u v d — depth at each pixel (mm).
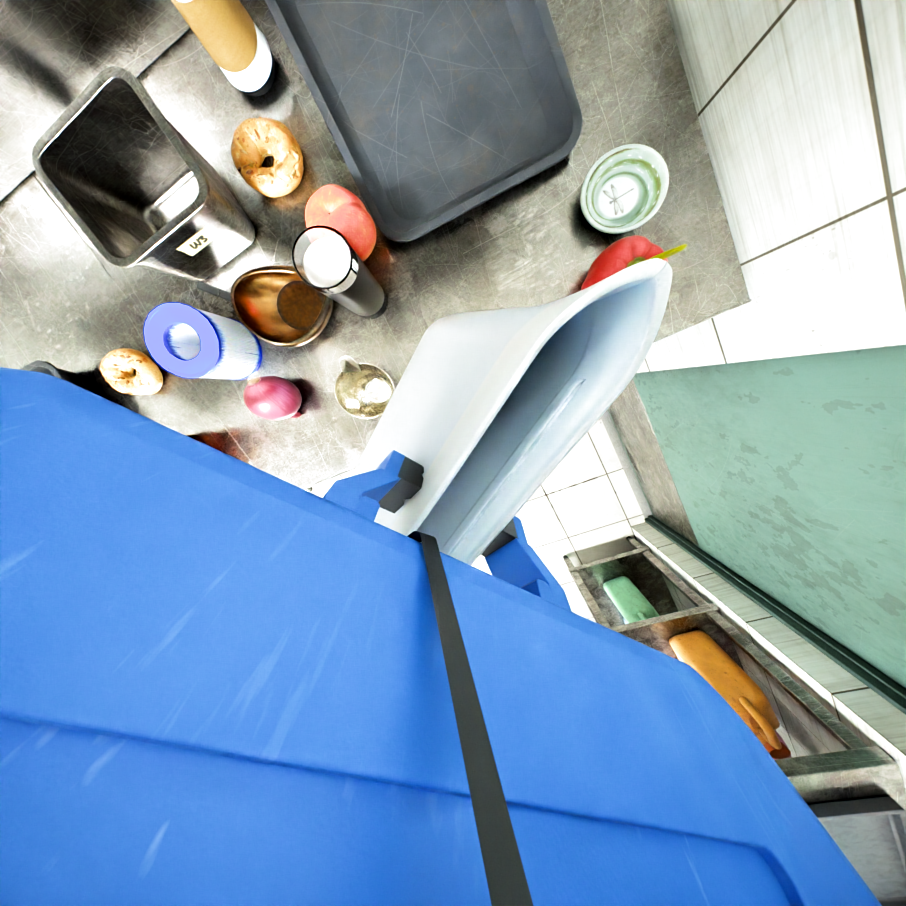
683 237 353
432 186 359
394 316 410
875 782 557
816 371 443
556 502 1395
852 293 286
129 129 317
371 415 399
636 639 989
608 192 341
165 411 488
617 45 310
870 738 581
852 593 578
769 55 260
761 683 920
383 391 440
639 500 1353
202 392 471
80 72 334
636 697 65
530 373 118
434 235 377
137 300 437
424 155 351
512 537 105
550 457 88
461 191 358
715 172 343
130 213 382
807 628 725
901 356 352
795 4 234
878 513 462
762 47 261
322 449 481
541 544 1469
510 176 336
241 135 343
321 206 317
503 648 54
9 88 323
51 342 470
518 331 81
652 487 1199
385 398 442
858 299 285
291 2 321
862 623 591
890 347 357
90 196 344
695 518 1003
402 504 99
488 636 54
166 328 368
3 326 470
